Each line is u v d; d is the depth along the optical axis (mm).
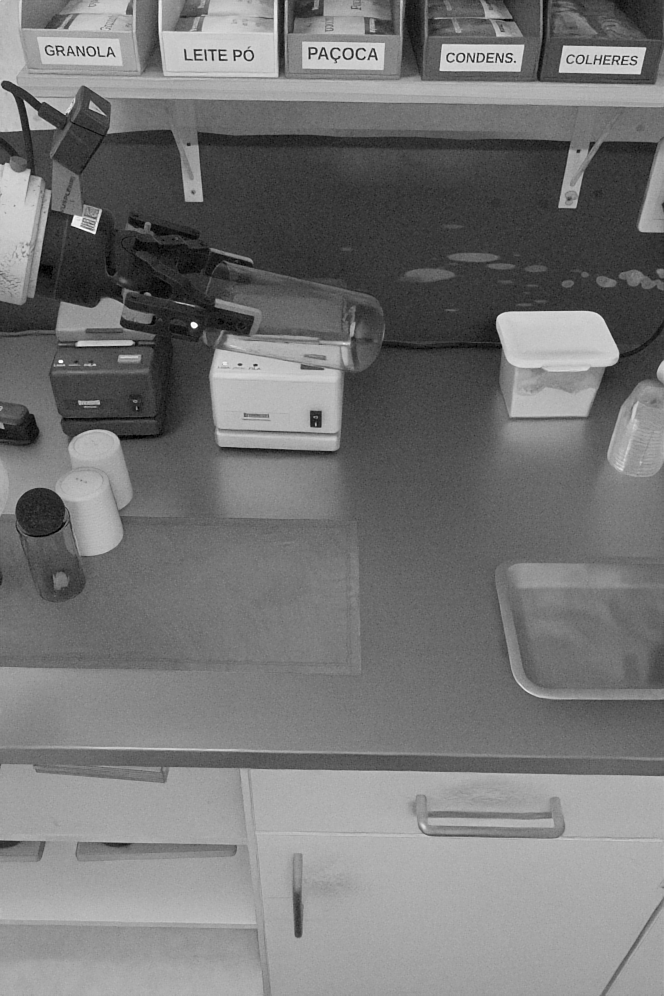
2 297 650
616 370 1177
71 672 819
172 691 805
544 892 996
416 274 1167
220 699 800
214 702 798
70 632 852
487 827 826
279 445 1035
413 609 878
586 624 864
